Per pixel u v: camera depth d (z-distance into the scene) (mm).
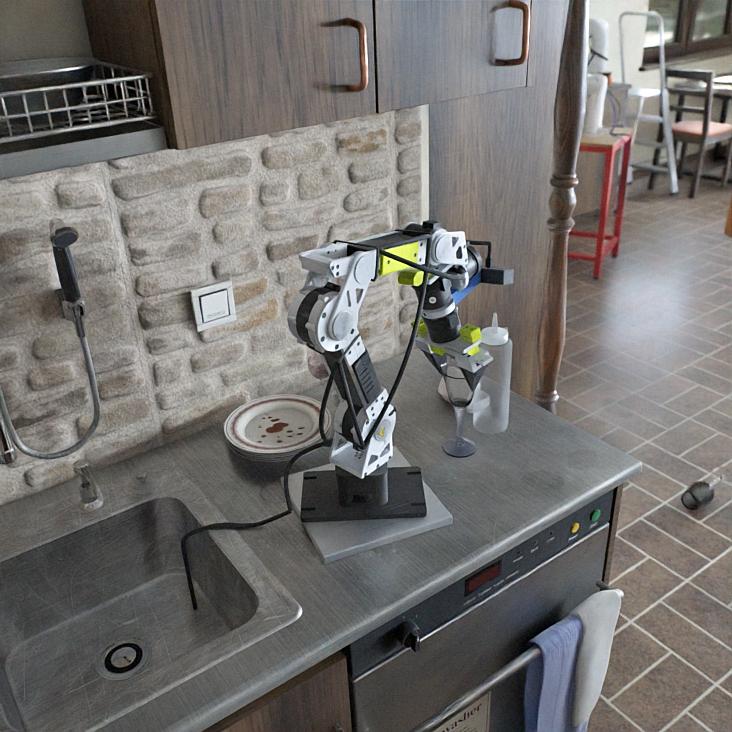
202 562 1334
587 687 1464
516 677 1441
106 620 1331
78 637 1300
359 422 1197
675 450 2903
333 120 1114
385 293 1700
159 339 1420
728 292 4155
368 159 1545
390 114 1537
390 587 1134
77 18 1132
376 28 1099
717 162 6530
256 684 997
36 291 1258
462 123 1867
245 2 976
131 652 1262
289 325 1089
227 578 1237
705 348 3606
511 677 1429
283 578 1162
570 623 1383
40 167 929
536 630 1417
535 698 1475
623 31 5488
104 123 955
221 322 1469
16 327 1261
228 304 1465
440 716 1237
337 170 1509
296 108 1073
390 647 1170
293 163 1448
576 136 1561
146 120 1055
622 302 4113
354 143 1507
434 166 1866
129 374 1412
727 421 3057
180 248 1378
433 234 1176
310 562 1190
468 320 2143
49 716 1165
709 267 4481
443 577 1151
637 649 2100
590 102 4166
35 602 1287
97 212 1272
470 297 2113
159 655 1257
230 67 996
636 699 1962
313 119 1095
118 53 1066
